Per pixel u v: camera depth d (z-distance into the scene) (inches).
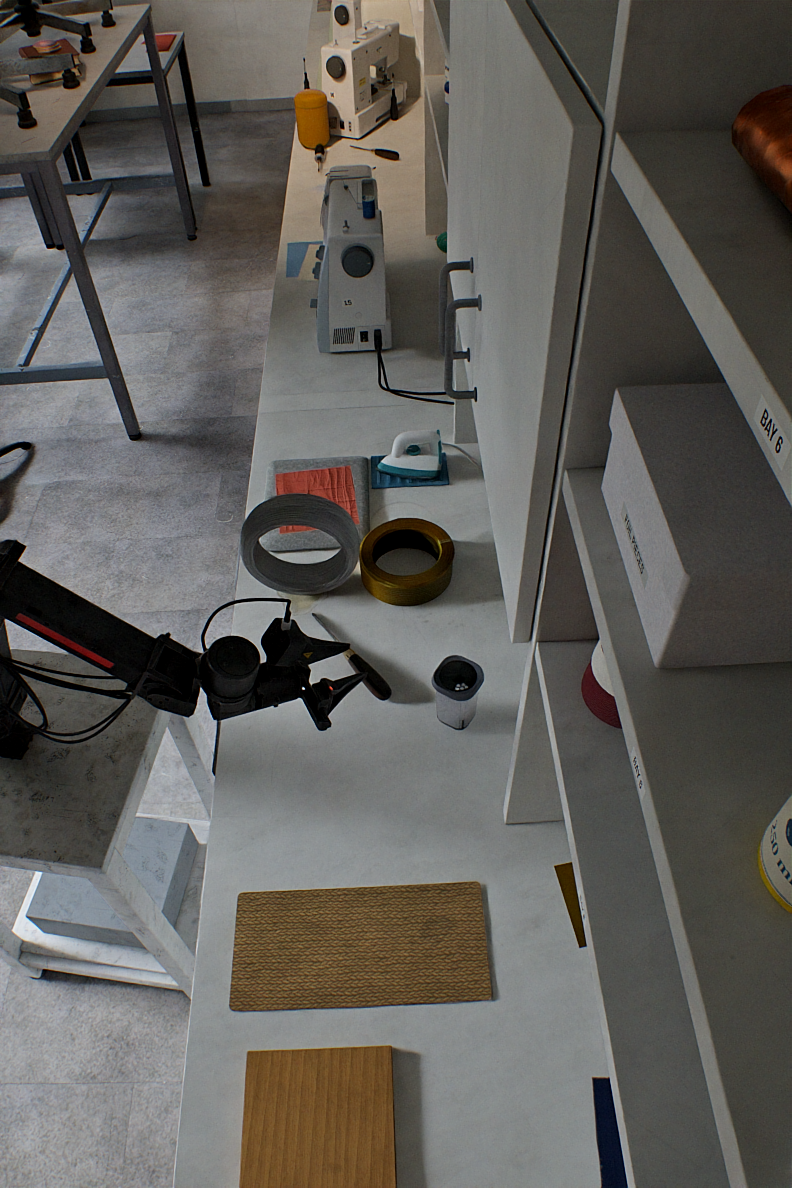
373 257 66.96
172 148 140.47
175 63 191.23
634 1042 22.30
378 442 65.55
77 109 92.28
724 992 15.06
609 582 21.89
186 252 150.30
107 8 114.75
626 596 21.55
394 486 61.83
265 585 54.01
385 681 49.20
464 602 54.31
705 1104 21.19
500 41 26.96
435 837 43.61
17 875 72.73
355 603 54.55
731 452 19.84
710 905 16.16
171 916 62.60
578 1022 37.31
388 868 42.57
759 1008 14.84
